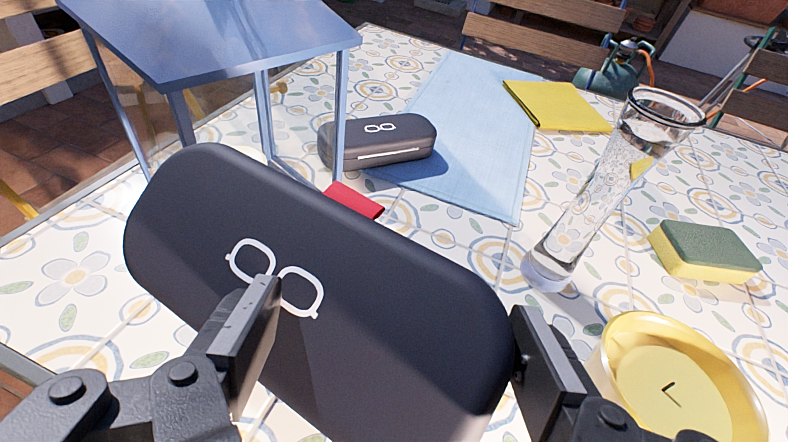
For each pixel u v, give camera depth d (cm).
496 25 107.1
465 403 10.0
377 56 73.0
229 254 13.2
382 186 45.8
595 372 26.0
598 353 26.1
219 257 13.3
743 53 322.5
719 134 71.7
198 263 13.5
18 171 135.6
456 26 327.3
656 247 44.5
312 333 11.7
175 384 7.4
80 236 34.4
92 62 66.2
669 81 310.7
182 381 7.3
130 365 27.3
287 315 12.0
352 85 63.0
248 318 9.5
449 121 58.8
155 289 13.8
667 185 55.9
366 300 11.5
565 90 72.2
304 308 11.9
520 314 11.5
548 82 72.8
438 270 11.2
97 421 7.0
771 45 161.4
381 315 11.2
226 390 8.5
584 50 104.2
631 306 38.5
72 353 27.3
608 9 100.3
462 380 10.2
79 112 164.6
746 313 40.2
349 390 10.9
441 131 56.3
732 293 42.0
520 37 106.7
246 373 9.4
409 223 42.0
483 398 10.0
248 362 9.4
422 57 76.1
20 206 58.4
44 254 32.5
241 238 13.3
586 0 100.8
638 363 27.3
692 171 60.1
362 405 10.7
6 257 31.8
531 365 10.4
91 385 7.1
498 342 10.3
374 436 10.5
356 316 11.4
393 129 47.5
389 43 78.7
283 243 12.8
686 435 7.9
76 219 35.6
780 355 37.0
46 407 6.6
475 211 44.9
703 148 66.5
